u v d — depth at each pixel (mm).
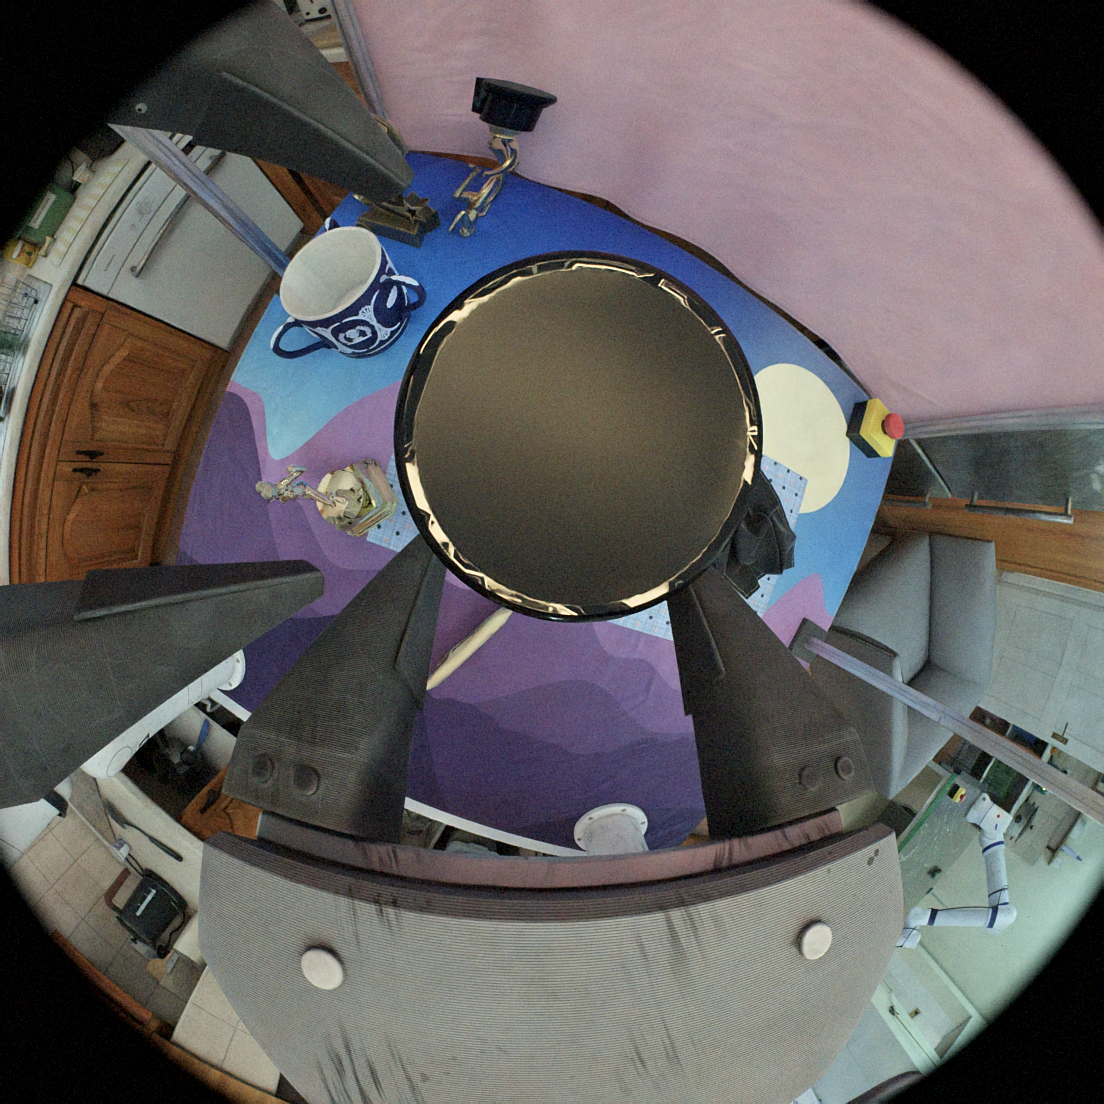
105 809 383
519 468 66
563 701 499
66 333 295
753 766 53
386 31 114
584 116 248
